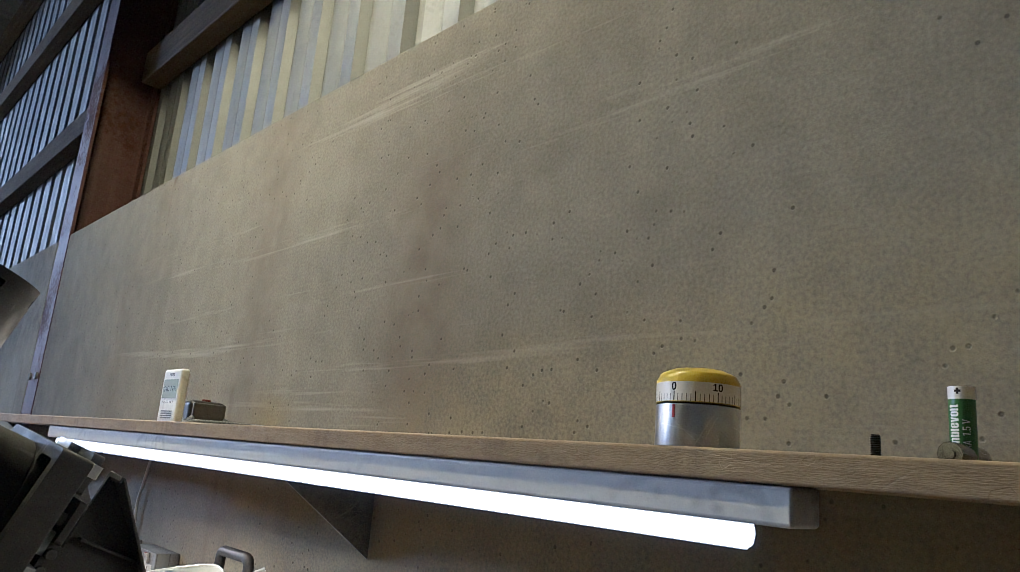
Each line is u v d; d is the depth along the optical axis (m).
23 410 2.651
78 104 4.051
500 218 1.012
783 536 0.652
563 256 0.913
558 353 0.885
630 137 0.876
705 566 0.697
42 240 3.960
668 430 0.567
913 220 0.630
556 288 0.910
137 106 2.980
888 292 0.632
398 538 1.024
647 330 0.801
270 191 1.557
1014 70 0.598
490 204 1.034
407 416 1.067
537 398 0.894
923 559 0.572
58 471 0.401
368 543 1.064
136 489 1.739
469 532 0.929
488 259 1.012
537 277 0.937
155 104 2.964
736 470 0.435
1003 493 0.341
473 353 0.994
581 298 0.878
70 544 0.418
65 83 4.407
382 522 1.057
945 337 0.594
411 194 1.179
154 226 2.046
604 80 0.926
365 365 1.170
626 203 0.859
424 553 0.980
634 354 0.806
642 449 0.484
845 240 0.668
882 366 0.623
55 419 1.464
